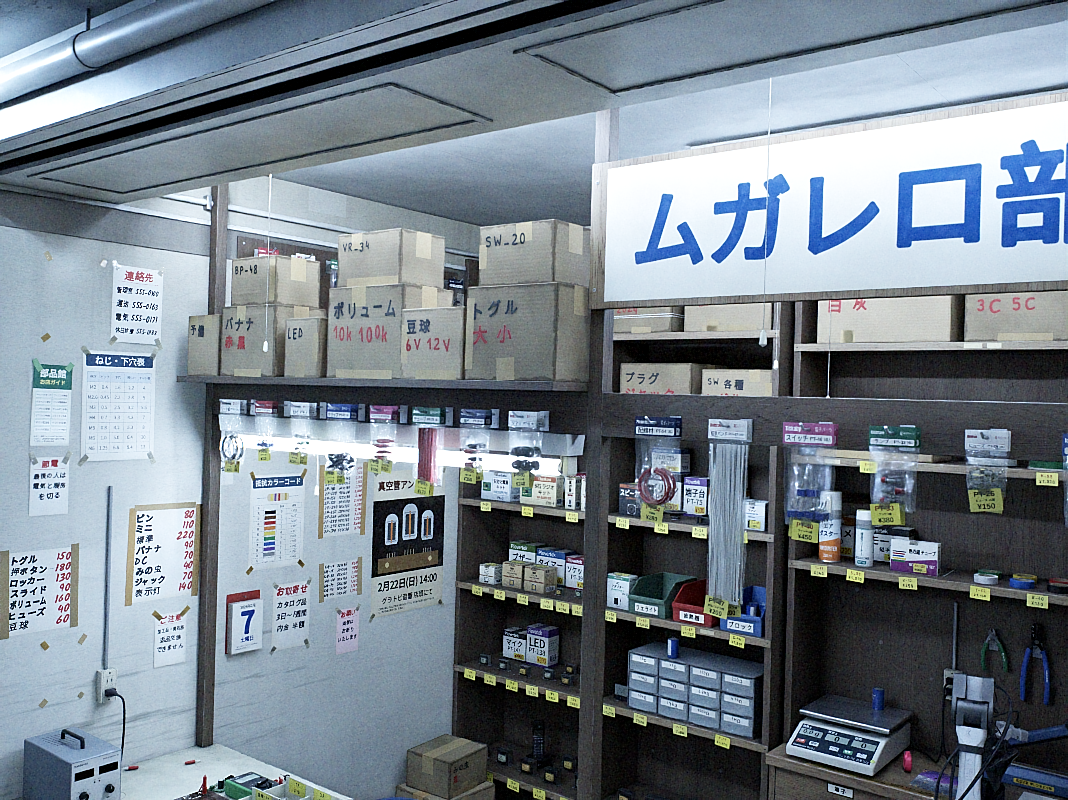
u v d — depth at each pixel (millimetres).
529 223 2013
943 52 1819
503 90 1575
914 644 2970
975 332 2661
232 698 2985
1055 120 1480
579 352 2019
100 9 1725
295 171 2961
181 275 2819
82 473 2603
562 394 2068
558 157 2697
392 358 2247
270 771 2700
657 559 3537
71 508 2582
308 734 3218
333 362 2372
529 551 3783
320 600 3245
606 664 3400
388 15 1279
